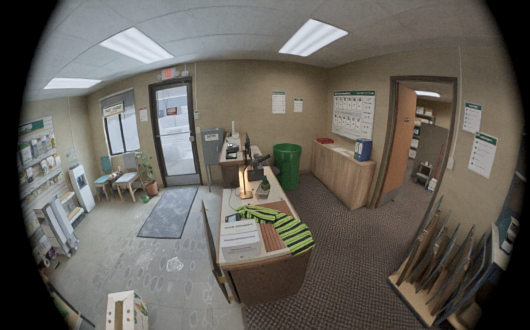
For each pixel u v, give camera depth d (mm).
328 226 1946
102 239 1087
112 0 281
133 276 893
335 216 2131
